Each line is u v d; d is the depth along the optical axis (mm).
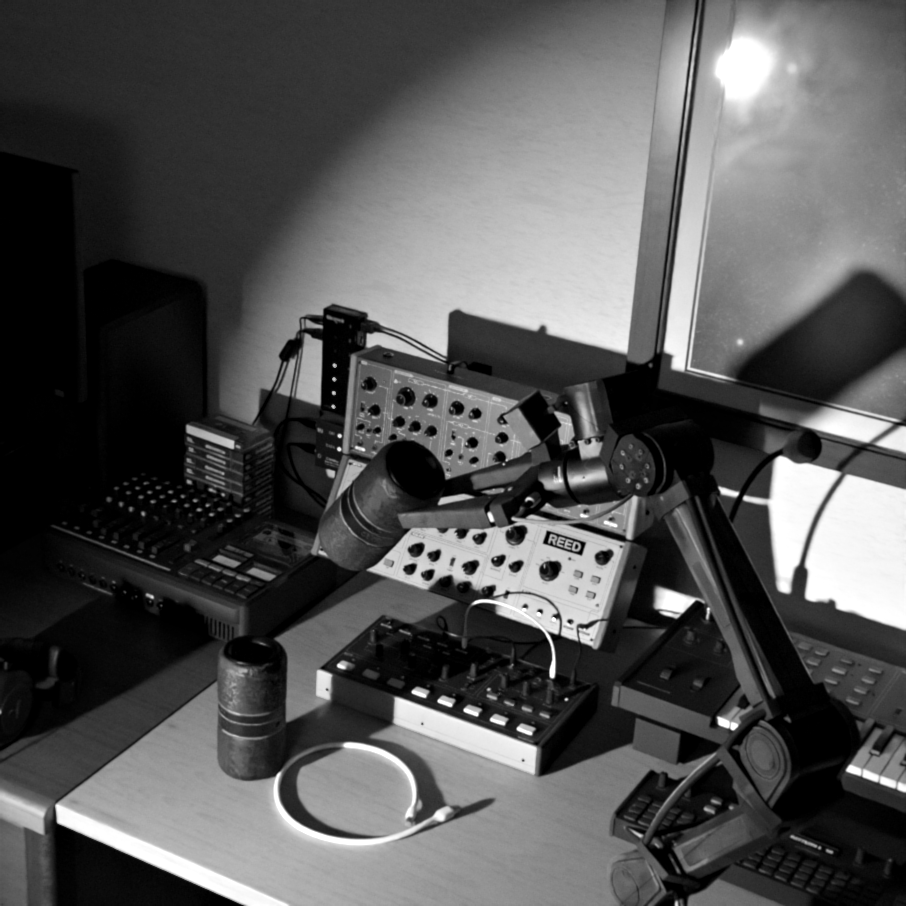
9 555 2512
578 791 2081
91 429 2517
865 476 2228
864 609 2320
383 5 2361
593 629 2187
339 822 2004
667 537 2431
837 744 1511
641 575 2474
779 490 2320
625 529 2185
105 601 2411
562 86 2272
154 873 2272
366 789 2062
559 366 2421
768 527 2347
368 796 2050
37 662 2237
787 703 1498
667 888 1669
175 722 2163
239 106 2536
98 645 2311
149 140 2639
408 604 2447
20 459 2494
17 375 2402
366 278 2530
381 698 2177
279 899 1882
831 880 1917
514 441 2230
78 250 2277
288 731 2158
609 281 2336
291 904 1876
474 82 2333
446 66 2345
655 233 2254
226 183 2596
